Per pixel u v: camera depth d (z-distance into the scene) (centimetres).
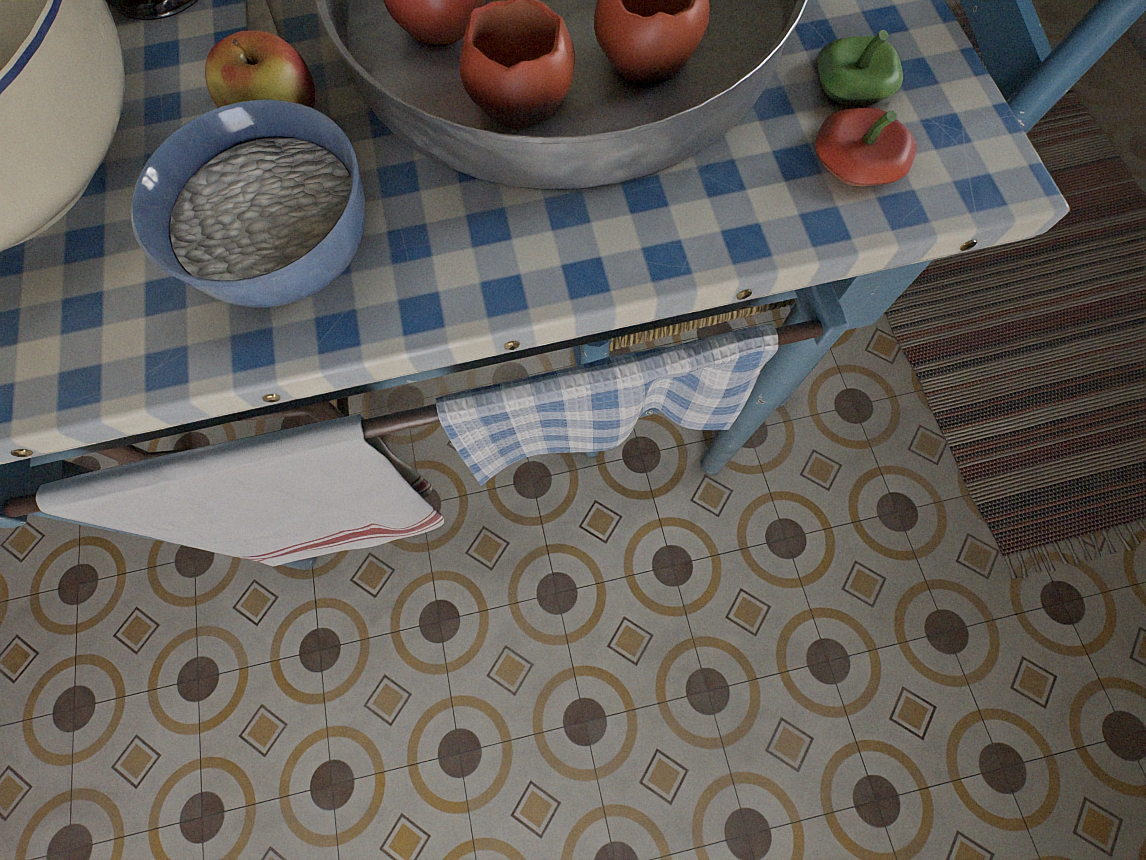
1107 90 136.0
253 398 36.5
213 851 93.8
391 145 40.9
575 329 37.6
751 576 104.7
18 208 32.6
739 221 38.1
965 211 37.9
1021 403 112.7
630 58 38.5
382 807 95.1
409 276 37.6
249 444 44.2
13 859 94.3
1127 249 122.4
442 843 93.3
